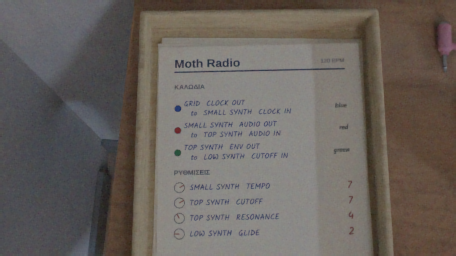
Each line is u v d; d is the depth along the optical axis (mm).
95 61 737
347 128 451
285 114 454
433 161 452
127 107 467
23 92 759
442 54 466
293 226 435
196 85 461
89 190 1099
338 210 437
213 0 486
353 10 449
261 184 443
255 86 460
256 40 470
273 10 450
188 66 465
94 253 1113
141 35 448
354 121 452
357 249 430
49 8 596
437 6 480
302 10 450
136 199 420
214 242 434
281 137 450
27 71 768
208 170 446
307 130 451
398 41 474
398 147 455
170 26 469
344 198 439
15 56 728
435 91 464
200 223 437
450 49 464
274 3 484
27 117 778
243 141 450
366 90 461
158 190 443
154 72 467
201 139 451
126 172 455
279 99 457
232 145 450
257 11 450
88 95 881
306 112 454
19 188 765
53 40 679
